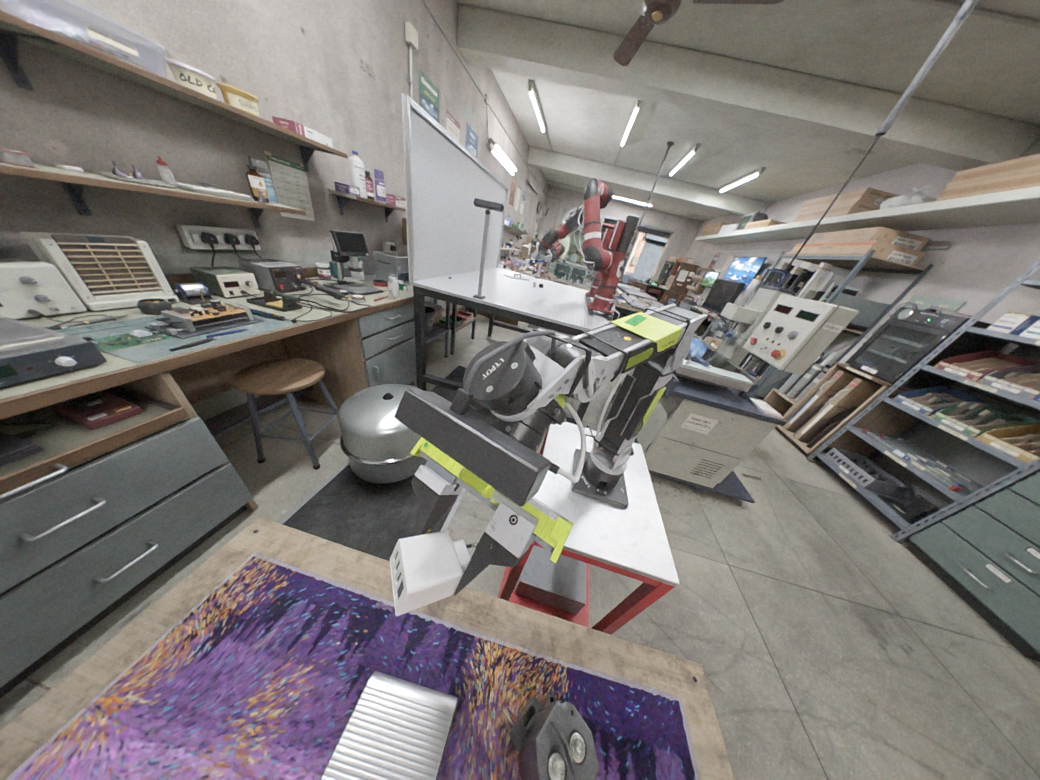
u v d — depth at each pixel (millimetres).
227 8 930
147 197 883
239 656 280
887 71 1705
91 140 754
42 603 565
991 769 821
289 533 392
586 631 368
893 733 853
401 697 262
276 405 1383
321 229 1507
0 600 514
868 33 1510
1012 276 1767
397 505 1168
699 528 1423
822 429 2382
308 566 363
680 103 2171
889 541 1651
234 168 1075
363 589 355
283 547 375
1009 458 1347
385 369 1567
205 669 267
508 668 319
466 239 1966
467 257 2076
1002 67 1493
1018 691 1040
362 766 224
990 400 1716
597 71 2074
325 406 1606
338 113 1412
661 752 286
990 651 1163
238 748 234
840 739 815
